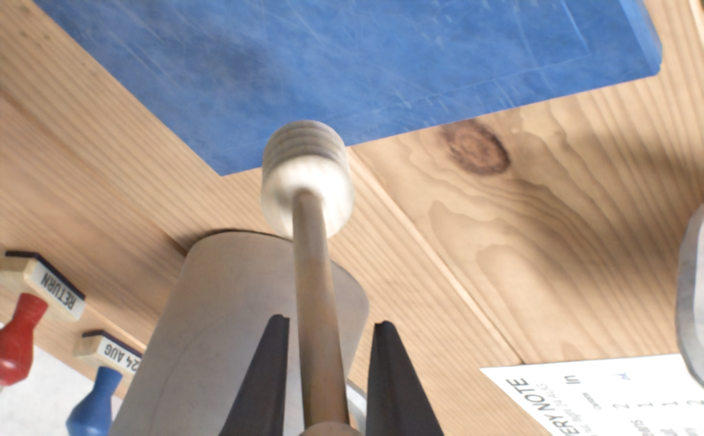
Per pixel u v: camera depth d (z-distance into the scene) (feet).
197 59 0.763
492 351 1.244
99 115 0.969
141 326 1.554
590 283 1.005
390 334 0.378
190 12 0.710
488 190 0.897
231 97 0.800
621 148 0.781
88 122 0.988
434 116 0.751
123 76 0.820
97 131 1.000
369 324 1.274
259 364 0.347
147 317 1.503
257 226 1.100
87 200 1.165
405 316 1.217
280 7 0.678
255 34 0.714
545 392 1.322
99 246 1.290
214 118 0.837
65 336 1.745
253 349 1.018
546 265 0.996
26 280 1.352
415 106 0.746
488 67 0.675
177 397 0.991
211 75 0.778
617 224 0.887
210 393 0.988
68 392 1.961
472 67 0.680
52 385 1.924
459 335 1.226
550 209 0.896
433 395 1.465
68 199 1.178
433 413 0.329
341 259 1.117
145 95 0.839
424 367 1.365
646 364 1.148
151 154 1.014
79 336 1.716
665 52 0.665
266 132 0.835
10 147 1.092
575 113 0.757
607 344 1.131
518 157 0.835
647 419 1.316
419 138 0.851
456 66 0.684
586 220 0.896
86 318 1.604
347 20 0.671
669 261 0.920
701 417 1.258
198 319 1.047
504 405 1.422
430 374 1.384
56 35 0.857
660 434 1.358
